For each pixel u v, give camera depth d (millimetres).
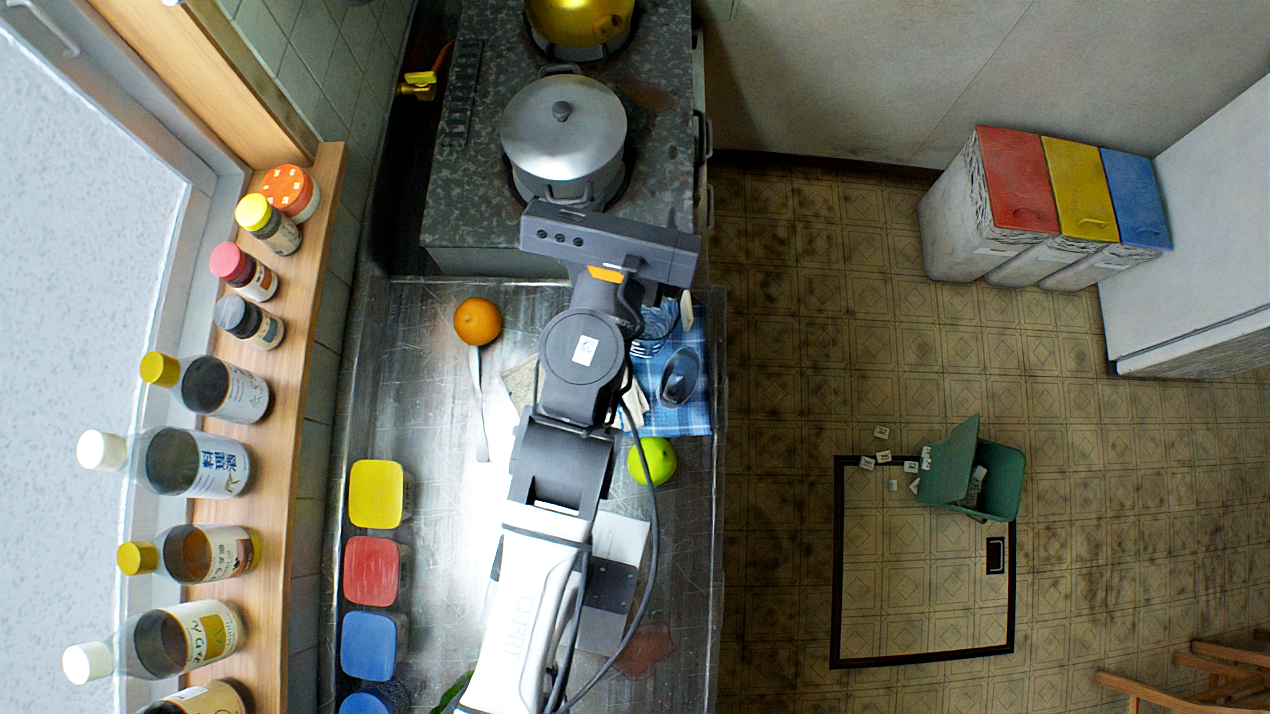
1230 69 1113
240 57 539
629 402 892
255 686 585
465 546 873
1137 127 1439
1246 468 1665
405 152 1023
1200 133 1284
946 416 1717
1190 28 1034
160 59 498
